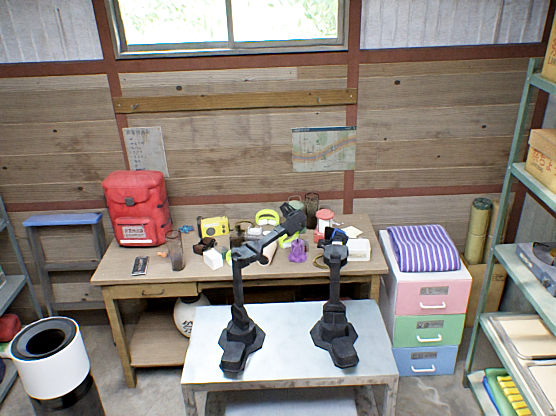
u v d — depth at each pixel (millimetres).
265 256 2384
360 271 2361
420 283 2449
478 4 2416
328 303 2033
